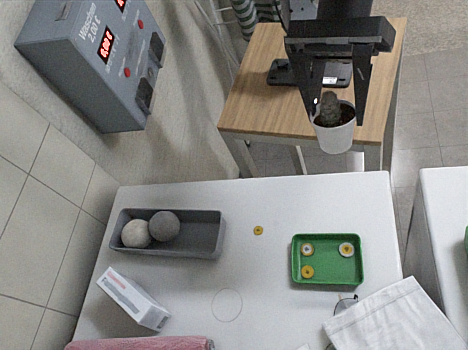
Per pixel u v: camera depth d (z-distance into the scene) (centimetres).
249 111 90.4
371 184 76.9
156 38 102.6
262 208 80.4
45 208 77.5
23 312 72.1
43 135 78.2
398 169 185.1
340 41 41.0
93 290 81.5
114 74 83.6
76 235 85.1
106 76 80.9
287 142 87.7
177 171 134.8
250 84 94.6
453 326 62.2
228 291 73.7
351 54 42.2
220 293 74.0
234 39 208.7
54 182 80.0
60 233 80.8
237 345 68.7
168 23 136.5
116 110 87.9
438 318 63.5
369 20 39.9
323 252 72.3
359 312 64.1
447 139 186.5
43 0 79.6
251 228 78.9
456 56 208.2
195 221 82.6
